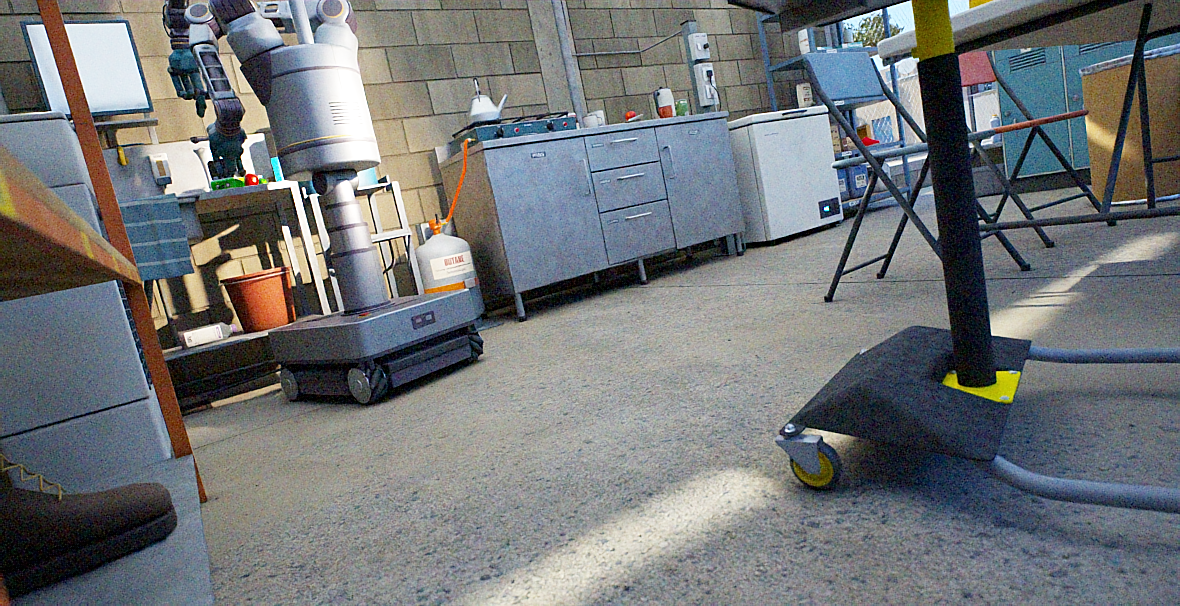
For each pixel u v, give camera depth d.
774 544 0.839
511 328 3.091
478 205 3.265
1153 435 0.905
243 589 1.018
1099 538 0.714
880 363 0.990
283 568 1.063
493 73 3.936
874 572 0.739
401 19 3.624
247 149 3.029
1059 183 4.071
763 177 4.149
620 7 4.458
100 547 0.914
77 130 1.349
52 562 0.886
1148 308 1.447
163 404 1.436
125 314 1.625
